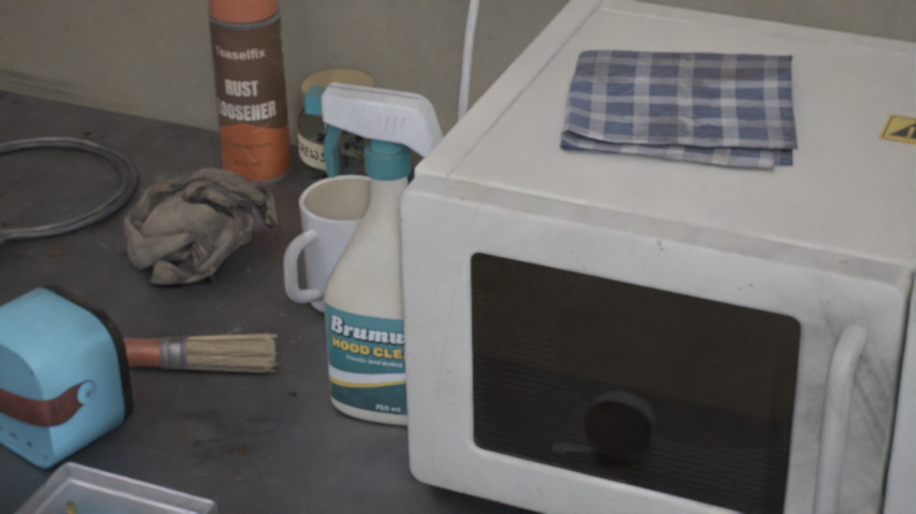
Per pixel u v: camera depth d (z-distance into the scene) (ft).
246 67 5.466
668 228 3.728
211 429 4.599
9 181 5.733
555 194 3.848
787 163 3.935
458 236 3.890
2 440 4.549
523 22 5.390
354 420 4.620
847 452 3.762
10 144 5.919
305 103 4.248
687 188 3.856
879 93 4.224
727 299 3.696
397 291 4.395
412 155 5.788
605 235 3.738
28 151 5.903
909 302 3.613
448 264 3.937
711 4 5.121
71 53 6.145
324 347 4.905
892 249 3.629
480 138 4.081
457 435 4.169
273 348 4.794
